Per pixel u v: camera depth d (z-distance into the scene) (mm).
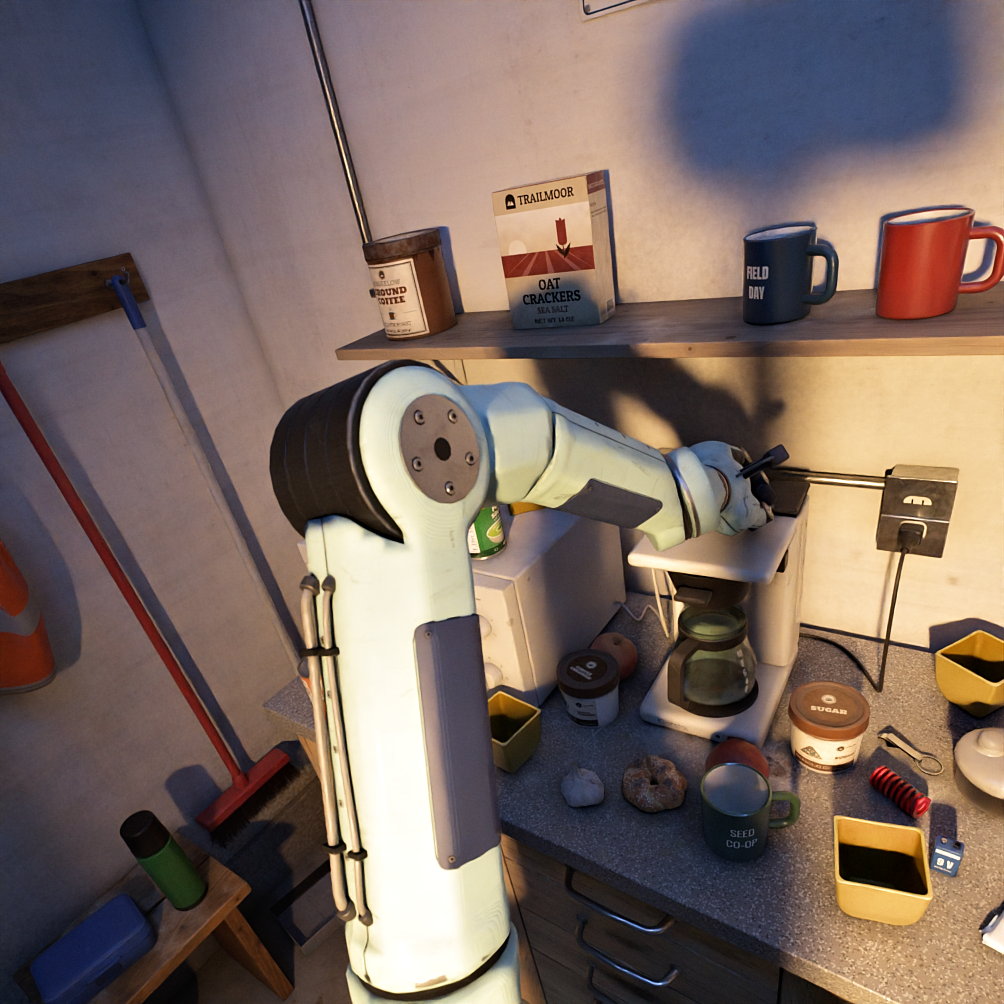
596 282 947
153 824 1365
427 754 348
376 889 354
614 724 1066
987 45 698
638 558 888
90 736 1497
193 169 1442
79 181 1279
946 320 713
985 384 858
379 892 353
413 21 1016
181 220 1442
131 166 1345
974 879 765
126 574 1492
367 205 1245
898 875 767
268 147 1303
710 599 885
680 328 882
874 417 952
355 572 344
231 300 1566
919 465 953
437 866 351
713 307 940
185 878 1442
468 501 369
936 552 956
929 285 708
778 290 791
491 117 1028
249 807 1776
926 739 933
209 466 1524
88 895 1564
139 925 1385
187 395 1525
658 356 854
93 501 1408
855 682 1045
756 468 728
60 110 1234
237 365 1609
